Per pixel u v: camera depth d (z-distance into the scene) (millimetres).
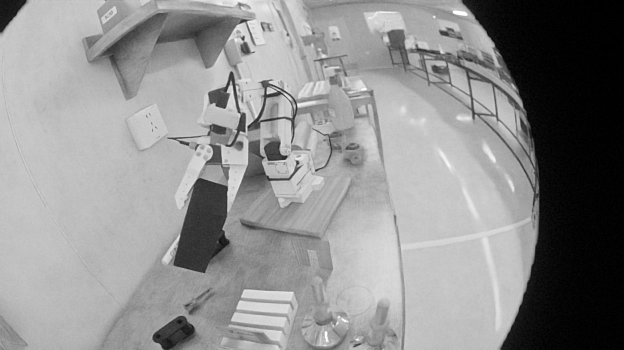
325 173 611
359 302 300
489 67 3285
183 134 714
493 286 691
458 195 1381
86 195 428
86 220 424
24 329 238
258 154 795
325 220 449
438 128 2289
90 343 370
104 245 456
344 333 259
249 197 637
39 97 313
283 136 438
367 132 734
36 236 317
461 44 4409
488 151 1544
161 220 613
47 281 322
